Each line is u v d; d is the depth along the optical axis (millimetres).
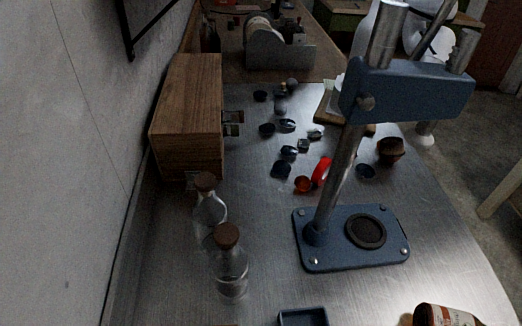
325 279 484
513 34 2631
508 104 2847
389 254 508
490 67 2919
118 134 447
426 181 670
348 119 315
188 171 611
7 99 203
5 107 200
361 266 492
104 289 364
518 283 1345
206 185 390
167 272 479
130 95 507
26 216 223
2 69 195
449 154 2140
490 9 2435
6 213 198
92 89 358
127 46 478
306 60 1040
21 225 215
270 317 434
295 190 631
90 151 350
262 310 441
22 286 207
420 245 539
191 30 1239
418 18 616
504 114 2675
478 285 475
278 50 1003
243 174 660
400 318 435
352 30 1946
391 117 318
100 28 377
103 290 360
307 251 507
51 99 266
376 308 448
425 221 582
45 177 254
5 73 199
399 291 469
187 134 542
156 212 570
